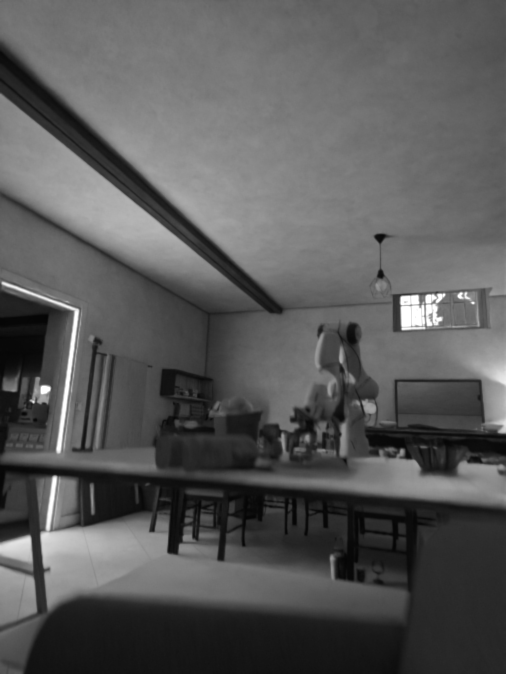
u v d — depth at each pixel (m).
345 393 1.920
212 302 6.273
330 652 0.658
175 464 1.193
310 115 2.490
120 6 1.902
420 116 2.467
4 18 1.988
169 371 5.537
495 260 4.397
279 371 6.273
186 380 6.119
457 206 3.403
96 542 3.542
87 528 3.997
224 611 0.731
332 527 4.454
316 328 6.208
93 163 2.940
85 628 0.701
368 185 3.162
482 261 4.434
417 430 5.028
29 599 2.382
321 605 1.856
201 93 2.363
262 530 4.185
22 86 2.284
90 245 4.433
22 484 4.182
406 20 1.910
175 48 2.094
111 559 3.117
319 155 2.843
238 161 2.941
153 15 1.934
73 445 4.122
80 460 1.401
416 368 5.617
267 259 4.604
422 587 0.569
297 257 4.517
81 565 2.965
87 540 3.593
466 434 4.847
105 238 4.257
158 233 4.093
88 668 0.665
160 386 5.532
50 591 2.500
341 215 3.610
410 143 2.695
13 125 2.692
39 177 3.247
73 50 2.134
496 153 2.762
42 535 3.702
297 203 3.449
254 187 3.247
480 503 0.979
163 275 5.231
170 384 5.492
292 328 6.339
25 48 2.138
